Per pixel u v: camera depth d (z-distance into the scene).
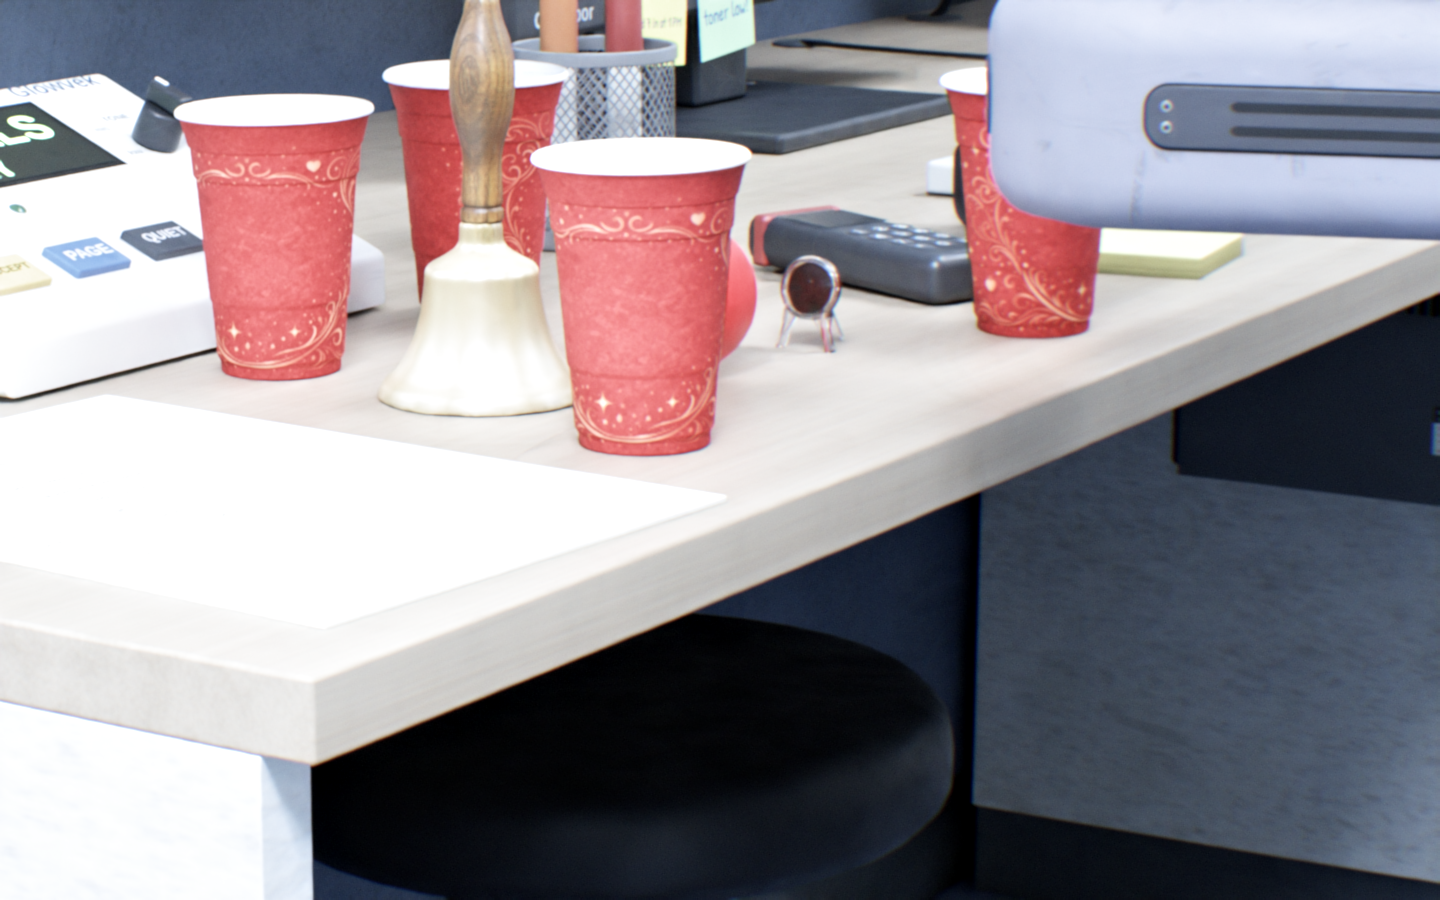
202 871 1.133
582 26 2.086
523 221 1.628
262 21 2.260
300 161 1.504
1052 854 3.029
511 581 1.201
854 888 2.954
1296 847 2.878
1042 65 1.239
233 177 1.509
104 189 1.646
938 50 2.636
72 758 1.160
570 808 1.594
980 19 2.835
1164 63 1.210
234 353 1.532
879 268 1.678
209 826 1.129
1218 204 1.212
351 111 1.509
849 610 2.900
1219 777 2.913
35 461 1.380
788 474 1.340
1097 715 2.975
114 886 1.157
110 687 1.145
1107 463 2.939
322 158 1.508
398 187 2.043
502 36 1.460
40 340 1.501
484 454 1.385
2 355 1.489
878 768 1.637
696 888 1.595
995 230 1.572
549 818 1.593
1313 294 1.673
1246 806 2.901
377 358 1.571
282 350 1.523
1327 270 1.723
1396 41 1.183
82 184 1.644
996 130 1.272
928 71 2.515
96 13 2.141
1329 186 1.197
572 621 1.202
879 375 1.510
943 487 1.396
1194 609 2.908
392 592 1.182
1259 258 1.760
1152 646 2.935
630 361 1.364
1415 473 2.563
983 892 3.076
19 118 1.686
